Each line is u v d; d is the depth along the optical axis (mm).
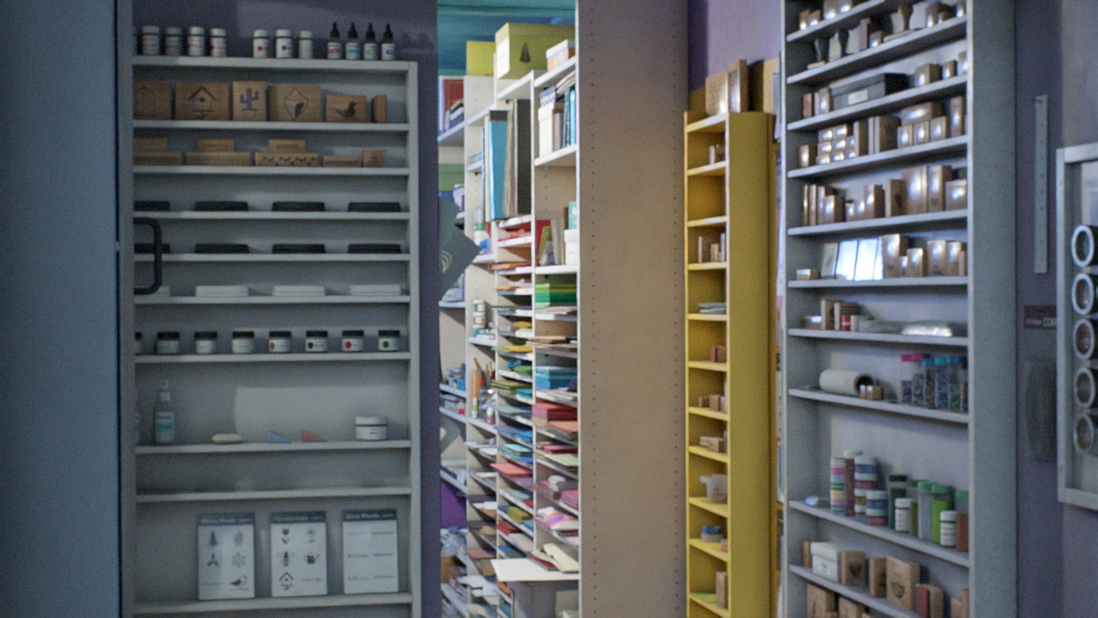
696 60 4401
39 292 1377
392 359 3399
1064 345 2537
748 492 3867
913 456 3099
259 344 3345
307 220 3362
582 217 4411
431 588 3427
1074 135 2550
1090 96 2504
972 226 2713
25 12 1373
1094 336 2418
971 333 2719
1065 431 2538
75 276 1382
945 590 2974
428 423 3423
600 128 4419
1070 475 2540
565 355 4592
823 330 3385
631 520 4444
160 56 3234
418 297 3338
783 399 3567
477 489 6150
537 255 4959
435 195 3422
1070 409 2539
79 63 1382
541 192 4975
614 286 4430
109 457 1389
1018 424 2727
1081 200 2512
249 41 3344
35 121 1375
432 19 3418
